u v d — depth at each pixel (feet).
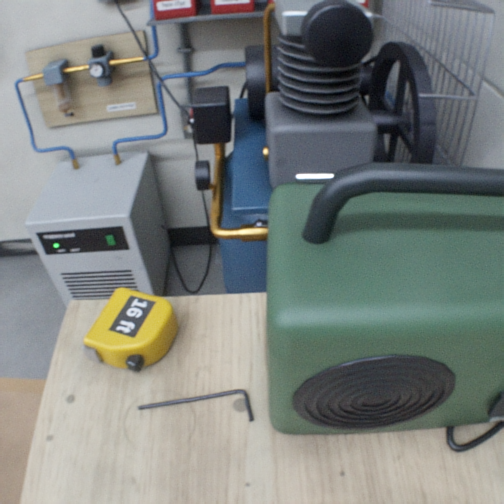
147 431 1.151
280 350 0.799
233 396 1.229
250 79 2.443
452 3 1.292
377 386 0.873
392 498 0.976
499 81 1.882
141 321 1.283
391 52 1.942
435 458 1.043
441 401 0.933
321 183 1.024
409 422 1.032
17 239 5.850
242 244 2.649
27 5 3.514
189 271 5.695
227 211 2.595
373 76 2.310
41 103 4.316
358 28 1.398
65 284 4.666
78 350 1.357
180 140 4.871
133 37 3.882
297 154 2.016
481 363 0.816
